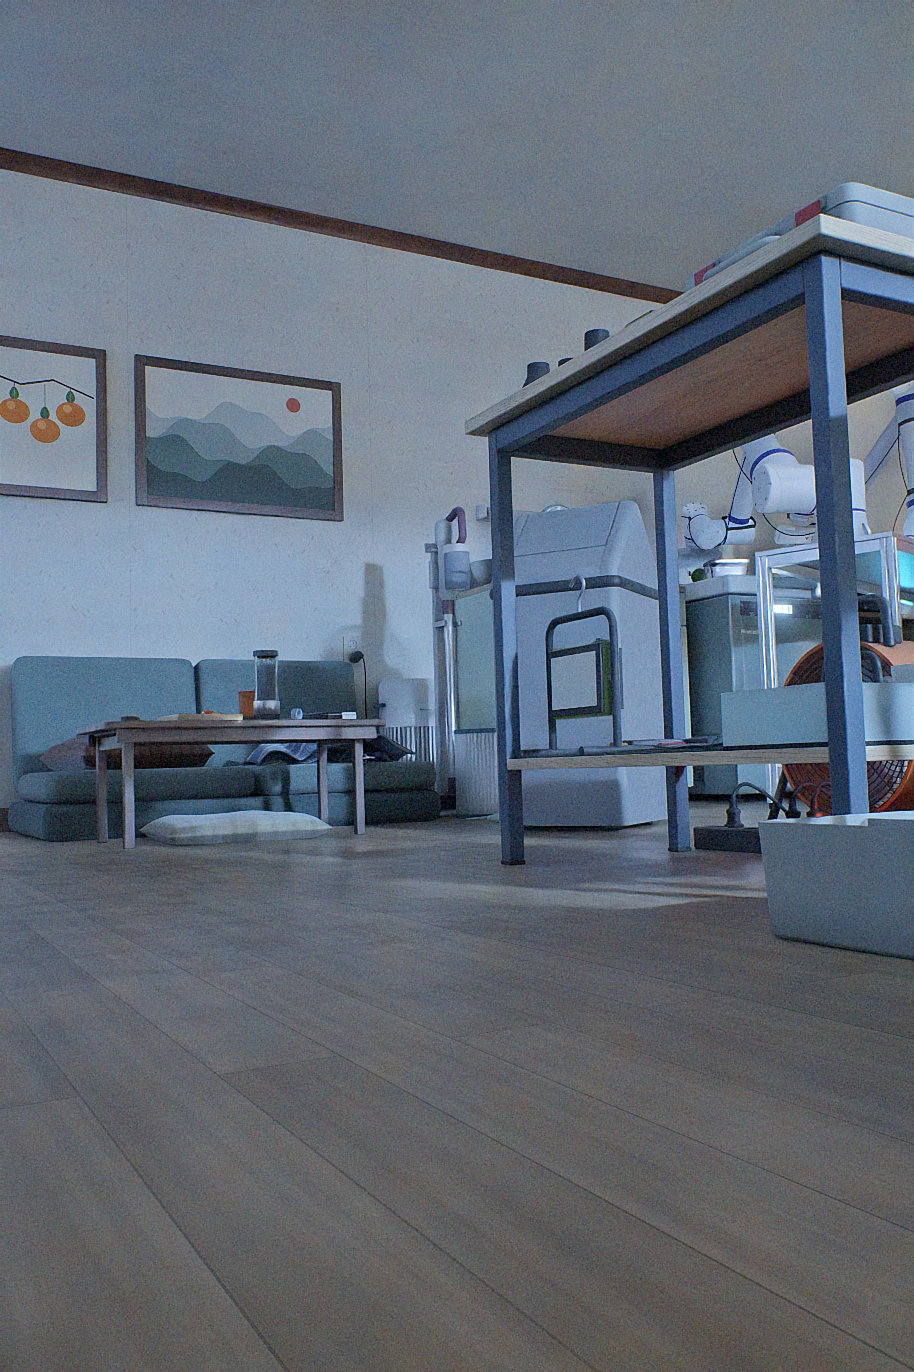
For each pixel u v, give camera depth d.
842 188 1.366
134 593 4.027
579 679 1.888
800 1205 0.438
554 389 1.806
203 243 4.243
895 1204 0.436
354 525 4.445
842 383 1.333
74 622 3.923
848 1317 0.350
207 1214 0.447
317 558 4.362
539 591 2.900
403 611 4.517
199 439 4.165
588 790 2.820
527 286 4.912
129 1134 0.550
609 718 2.803
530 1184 0.469
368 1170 0.491
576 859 2.031
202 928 1.275
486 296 4.810
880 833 0.962
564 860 2.018
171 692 3.889
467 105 3.718
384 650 4.465
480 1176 0.480
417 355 4.633
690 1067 0.639
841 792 1.301
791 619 4.601
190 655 4.104
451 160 4.053
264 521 4.273
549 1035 0.724
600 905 1.371
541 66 3.522
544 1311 0.360
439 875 1.811
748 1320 0.350
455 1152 0.510
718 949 1.030
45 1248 0.420
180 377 4.149
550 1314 0.358
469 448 4.715
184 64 3.458
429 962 1.008
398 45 3.398
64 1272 0.399
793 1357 0.328
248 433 4.254
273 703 2.887
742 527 4.531
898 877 0.947
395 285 4.610
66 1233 0.433
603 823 2.797
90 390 3.994
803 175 4.233
